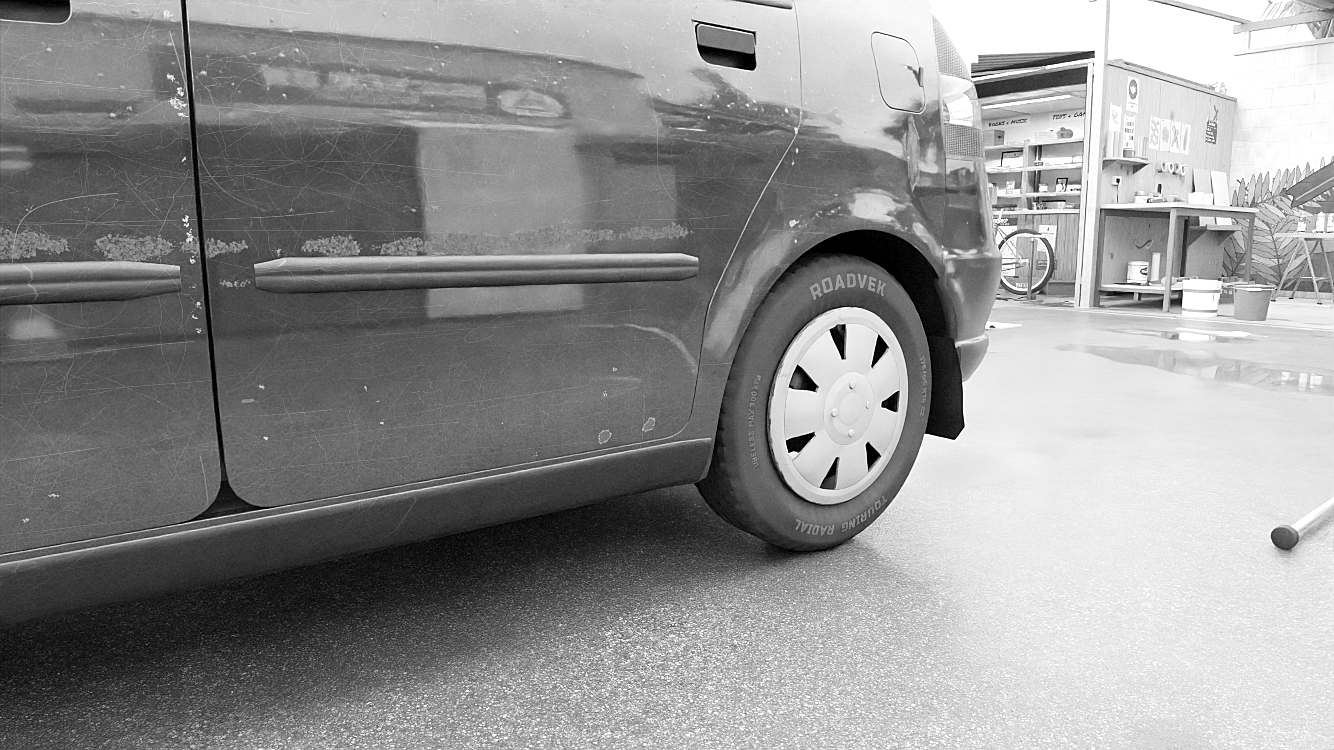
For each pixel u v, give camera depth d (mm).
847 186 1414
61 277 775
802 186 1351
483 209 1033
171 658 1167
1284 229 8224
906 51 1541
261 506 938
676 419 1277
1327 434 2436
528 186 1064
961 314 1658
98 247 797
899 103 1500
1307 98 7908
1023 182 11180
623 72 1127
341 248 938
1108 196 7043
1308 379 3401
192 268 851
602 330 1166
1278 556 1503
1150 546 1572
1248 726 973
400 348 999
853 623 1281
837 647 1205
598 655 1189
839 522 1563
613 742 979
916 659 1166
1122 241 7298
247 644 1214
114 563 857
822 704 1056
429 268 995
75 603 856
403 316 993
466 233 1024
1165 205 6444
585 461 1193
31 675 1107
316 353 941
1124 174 7167
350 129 919
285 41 873
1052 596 1362
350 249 944
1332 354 4137
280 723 1011
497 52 1017
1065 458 2217
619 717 1032
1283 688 1054
